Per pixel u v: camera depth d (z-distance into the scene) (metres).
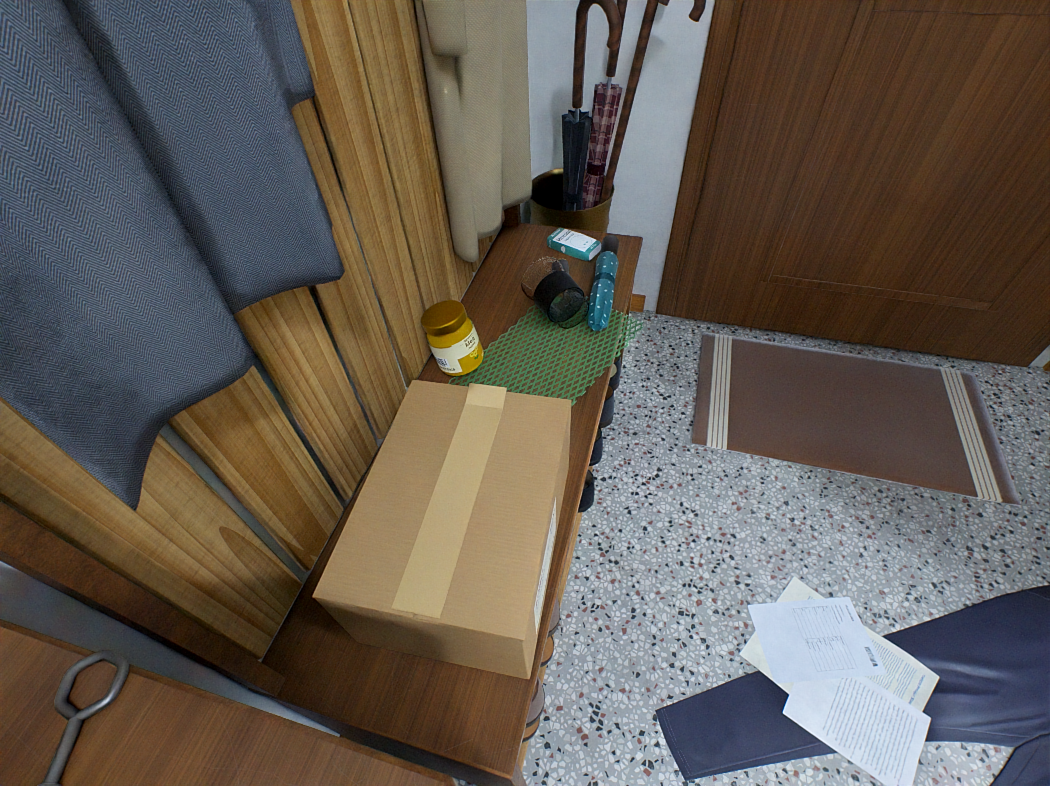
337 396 0.647
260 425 0.523
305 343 0.568
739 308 1.539
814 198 1.254
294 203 0.394
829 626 1.038
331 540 0.708
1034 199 1.134
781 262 1.397
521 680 0.589
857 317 1.458
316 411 0.610
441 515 0.556
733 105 1.154
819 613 1.055
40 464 0.333
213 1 0.298
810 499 1.219
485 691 0.584
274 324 0.516
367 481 0.589
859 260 1.337
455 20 0.596
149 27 0.297
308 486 0.622
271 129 0.354
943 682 0.963
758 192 1.278
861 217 1.257
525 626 0.481
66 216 0.262
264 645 0.596
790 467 1.277
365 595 0.506
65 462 0.347
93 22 0.281
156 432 0.349
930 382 1.417
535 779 0.901
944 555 1.122
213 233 0.387
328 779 0.208
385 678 0.596
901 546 1.139
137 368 0.327
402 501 0.570
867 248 1.309
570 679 0.998
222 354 0.366
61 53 0.231
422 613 0.491
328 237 0.428
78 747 0.218
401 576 0.517
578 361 0.904
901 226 1.248
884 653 0.996
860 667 0.983
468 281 1.016
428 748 0.552
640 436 1.354
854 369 1.458
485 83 0.733
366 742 0.819
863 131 1.125
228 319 0.365
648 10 0.937
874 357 1.484
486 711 0.571
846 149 1.159
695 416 1.375
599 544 1.169
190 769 0.212
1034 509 1.181
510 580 0.510
